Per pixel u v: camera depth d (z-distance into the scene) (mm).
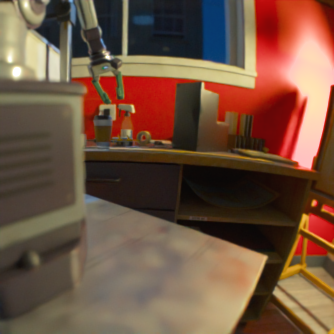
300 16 706
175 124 711
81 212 239
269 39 821
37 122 168
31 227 199
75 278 244
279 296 1132
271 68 895
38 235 212
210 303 221
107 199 690
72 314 208
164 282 257
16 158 165
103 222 411
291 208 708
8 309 189
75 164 214
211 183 1136
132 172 647
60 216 220
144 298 232
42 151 180
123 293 239
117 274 271
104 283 254
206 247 331
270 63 883
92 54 528
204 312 210
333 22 657
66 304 220
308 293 1120
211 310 212
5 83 136
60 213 219
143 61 957
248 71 906
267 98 973
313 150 1044
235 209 776
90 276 266
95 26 462
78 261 244
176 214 709
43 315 204
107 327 195
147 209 696
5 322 190
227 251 319
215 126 697
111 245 335
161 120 1106
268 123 1031
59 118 181
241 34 855
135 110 1098
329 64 795
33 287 203
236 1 800
